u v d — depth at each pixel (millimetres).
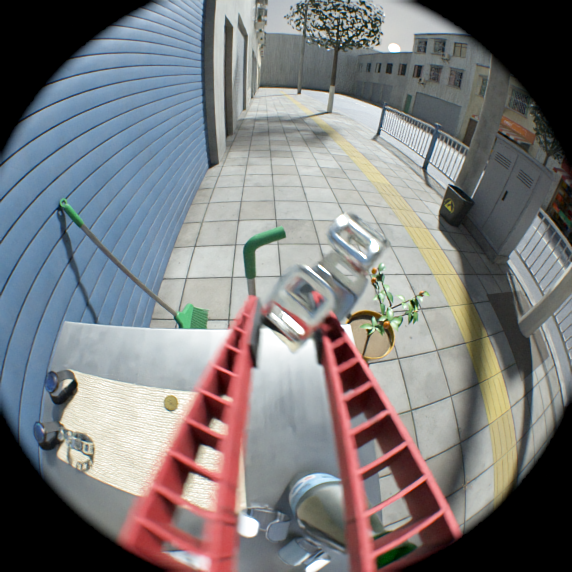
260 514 179
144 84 708
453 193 1862
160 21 488
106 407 244
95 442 201
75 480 139
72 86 271
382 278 771
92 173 575
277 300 75
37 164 286
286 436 261
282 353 340
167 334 344
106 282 738
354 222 78
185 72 1153
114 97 533
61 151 370
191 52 1107
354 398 52
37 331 350
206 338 347
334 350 69
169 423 252
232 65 2500
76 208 519
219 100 2112
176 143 1358
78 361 282
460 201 1784
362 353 926
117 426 230
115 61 404
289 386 308
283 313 114
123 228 858
